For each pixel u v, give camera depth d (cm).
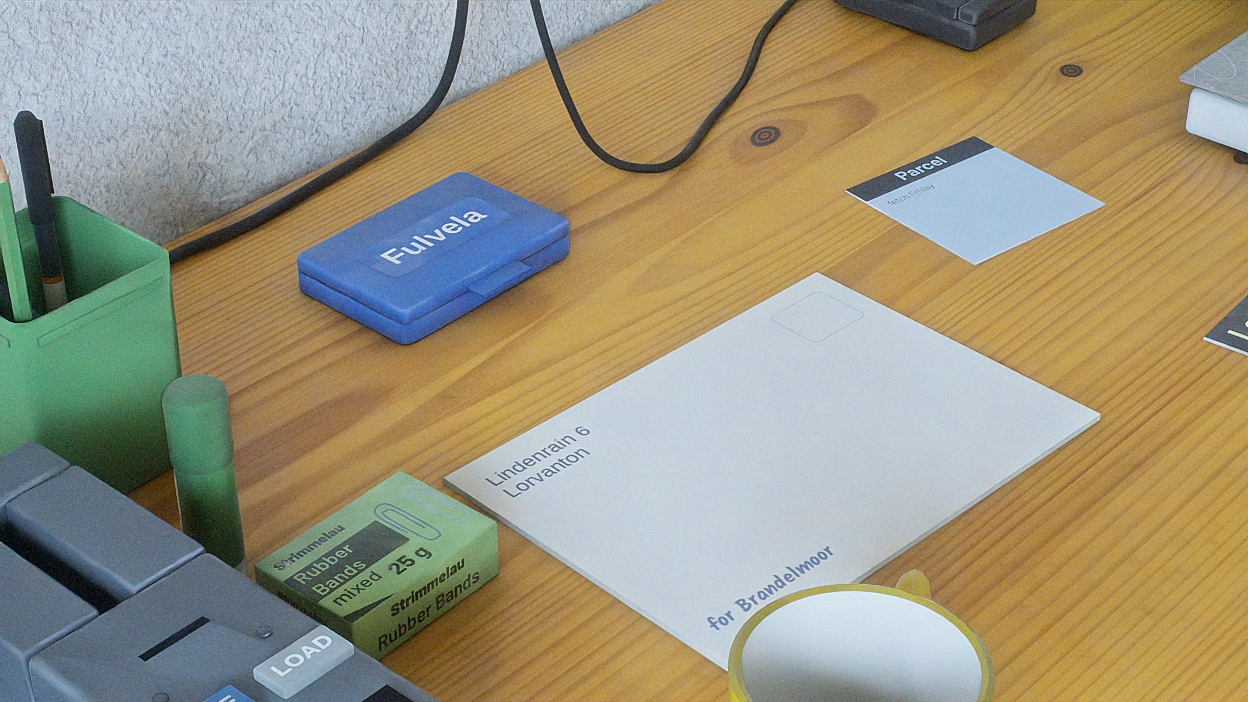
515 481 94.5
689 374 100.9
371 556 86.8
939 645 73.7
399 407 99.5
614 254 110.0
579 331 104.4
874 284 107.5
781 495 93.6
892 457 95.7
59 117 106.4
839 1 131.9
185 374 101.8
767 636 73.6
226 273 108.8
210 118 113.4
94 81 107.1
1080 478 94.9
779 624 73.8
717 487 94.1
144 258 92.4
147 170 111.6
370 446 97.2
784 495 93.6
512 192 115.0
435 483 94.9
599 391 100.4
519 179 116.1
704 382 100.4
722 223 112.3
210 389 84.9
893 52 127.7
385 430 98.1
